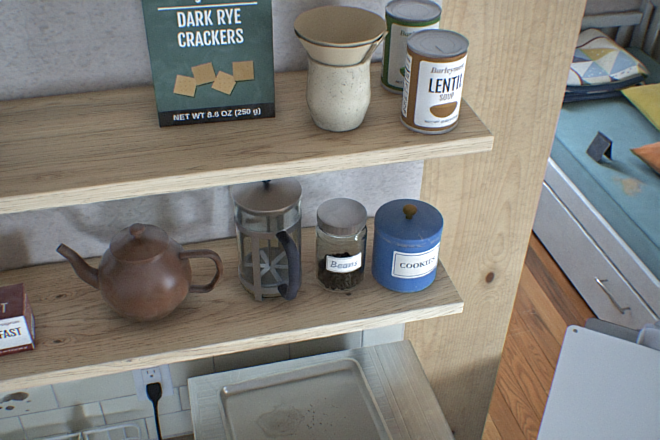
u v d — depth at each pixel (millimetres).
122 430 1497
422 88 928
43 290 1162
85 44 1007
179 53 913
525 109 1359
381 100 1034
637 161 3063
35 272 1195
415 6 1020
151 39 895
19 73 1010
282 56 1088
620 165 3040
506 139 1392
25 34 980
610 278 2911
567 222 3170
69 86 1038
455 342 1728
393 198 1306
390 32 1005
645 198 2862
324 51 878
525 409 2718
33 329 1085
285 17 1052
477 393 1876
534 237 3499
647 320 2715
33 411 1403
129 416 1476
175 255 1077
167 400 1474
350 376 1352
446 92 929
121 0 983
